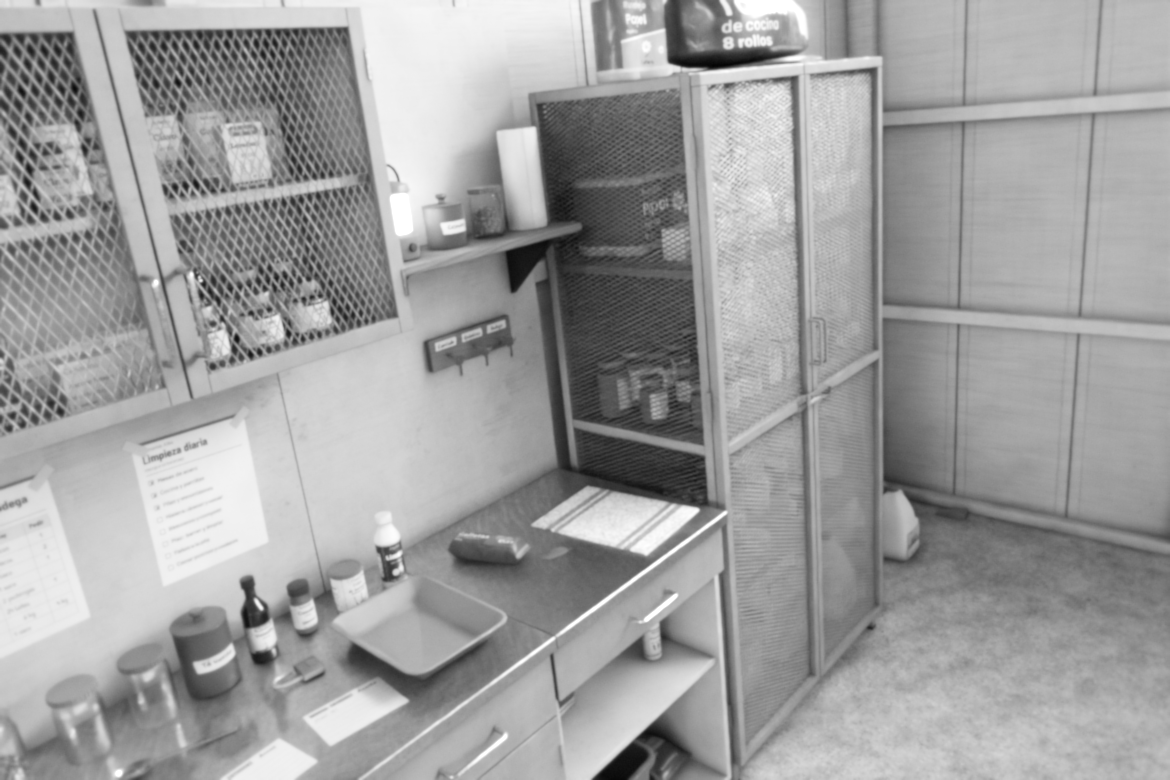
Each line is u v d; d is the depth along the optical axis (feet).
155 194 4.160
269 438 5.847
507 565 6.412
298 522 6.092
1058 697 8.678
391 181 5.833
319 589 6.288
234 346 5.271
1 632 4.797
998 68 10.640
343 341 5.029
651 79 6.377
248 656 5.641
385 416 6.528
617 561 6.300
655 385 7.234
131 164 4.096
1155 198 9.986
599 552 6.452
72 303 4.829
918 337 12.285
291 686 5.287
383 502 6.614
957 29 10.809
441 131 6.582
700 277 6.605
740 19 7.063
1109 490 11.232
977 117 10.803
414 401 6.713
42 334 4.738
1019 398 11.628
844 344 9.274
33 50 4.542
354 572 5.931
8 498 4.740
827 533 8.731
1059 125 10.396
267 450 5.847
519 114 7.422
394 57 6.197
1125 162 10.073
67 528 4.982
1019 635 9.664
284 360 4.768
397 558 6.214
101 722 5.147
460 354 6.923
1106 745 8.021
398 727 4.828
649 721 6.708
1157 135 9.800
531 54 7.438
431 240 6.226
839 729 8.574
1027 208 10.887
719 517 6.785
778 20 7.347
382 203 5.108
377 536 6.172
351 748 4.705
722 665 7.357
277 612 6.058
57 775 4.746
